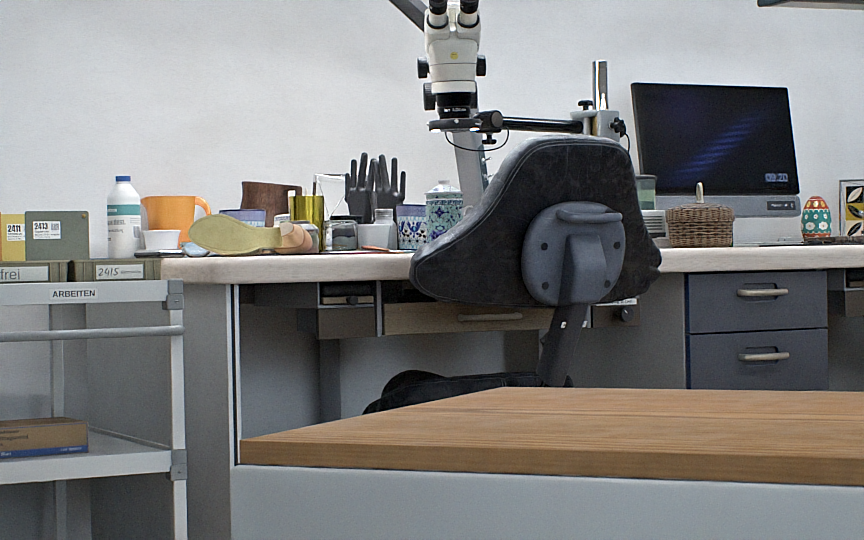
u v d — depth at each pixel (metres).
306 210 3.787
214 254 3.960
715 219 3.882
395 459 1.504
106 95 4.225
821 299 3.980
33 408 4.147
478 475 1.455
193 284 3.495
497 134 4.715
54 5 4.166
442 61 3.748
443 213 3.604
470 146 4.339
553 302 3.351
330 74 4.492
